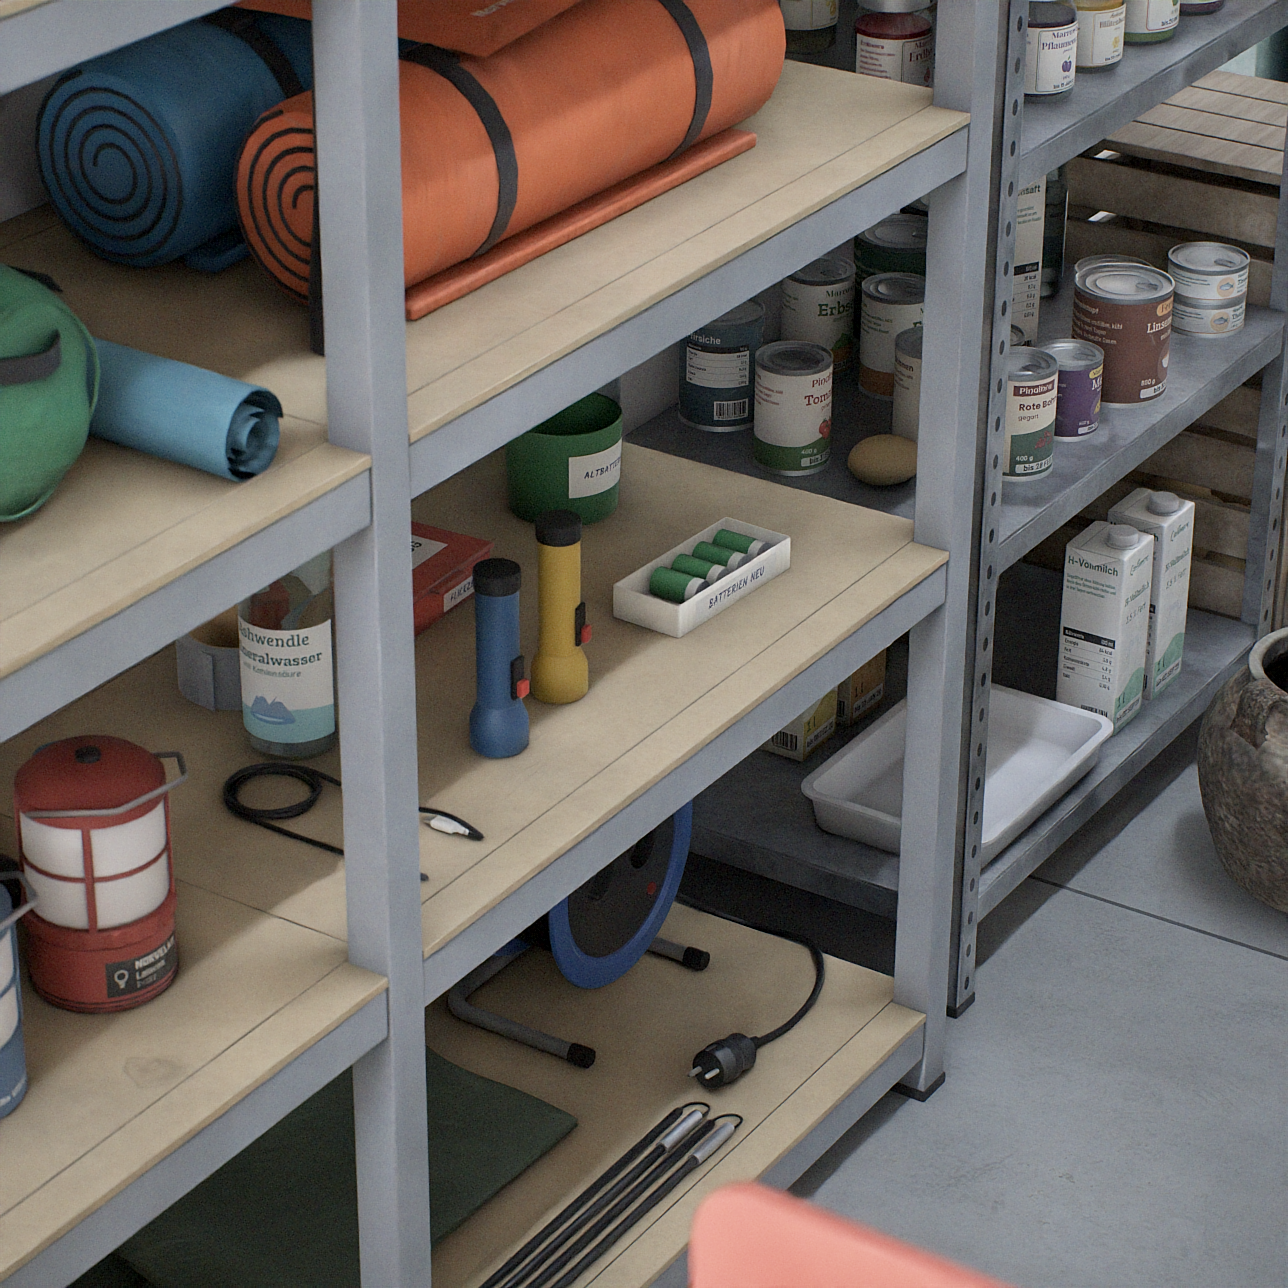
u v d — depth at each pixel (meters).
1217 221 3.886
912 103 2.948
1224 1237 3.188
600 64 2.634
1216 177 4.181
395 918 2.476
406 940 2.497
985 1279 1.017
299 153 2.470
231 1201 3.022
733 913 3.679
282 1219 3.014
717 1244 1.068
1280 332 3.799
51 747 2.428
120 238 2.582
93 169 2.572
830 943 3.627
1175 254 3.783
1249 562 3.981
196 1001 2.461
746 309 3.530
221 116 2.550
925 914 3.284
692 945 3.434
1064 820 3.626
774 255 2.705
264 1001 2.461
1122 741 3.763
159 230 2.562
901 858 3.275
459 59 2.538
